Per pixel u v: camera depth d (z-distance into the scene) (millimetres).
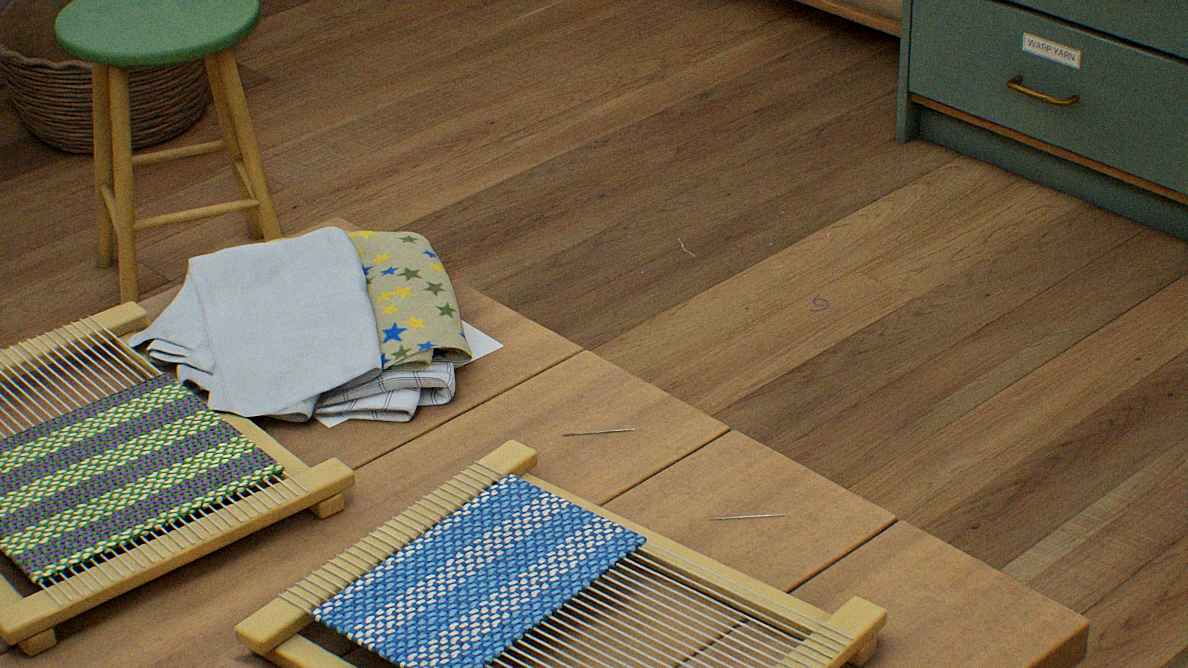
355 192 3657
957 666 1445
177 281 3415
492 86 4005
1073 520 2809
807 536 1573
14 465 1622
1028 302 3283
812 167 3687
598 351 3200
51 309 3351
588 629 1490
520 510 1554
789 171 3677
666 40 4160
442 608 1461
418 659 1416
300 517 1612
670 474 1645
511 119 3882
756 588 1497
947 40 3583
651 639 1479
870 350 3179
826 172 3671
